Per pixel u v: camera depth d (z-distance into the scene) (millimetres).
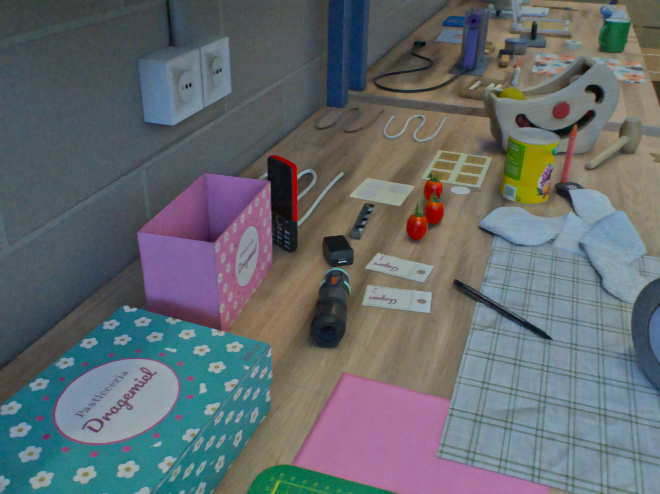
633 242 897
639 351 673
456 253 898
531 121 1202
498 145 1278
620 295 800
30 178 693
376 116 1417
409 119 1397
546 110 1194
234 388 536
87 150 772
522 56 1962
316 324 695
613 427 609
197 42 918
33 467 457
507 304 787
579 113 1202
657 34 4448
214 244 662
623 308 783
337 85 1451
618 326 751
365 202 1038
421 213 916
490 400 639
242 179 810
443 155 1221
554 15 2611
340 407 629
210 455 511
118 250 867
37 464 459
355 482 546
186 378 541
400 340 723
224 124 1092
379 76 1708
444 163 1186
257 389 574
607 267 837
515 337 729
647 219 1000
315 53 1446
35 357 687
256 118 1209
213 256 669
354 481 547
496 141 1298
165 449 473
